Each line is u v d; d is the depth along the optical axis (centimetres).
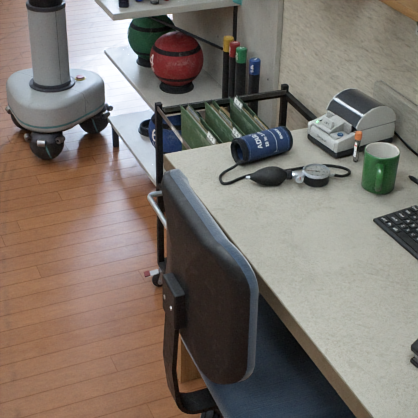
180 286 175.8
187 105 258.8
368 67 235.2
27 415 241.5
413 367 151.8
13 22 497.9
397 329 160.3
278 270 175.0
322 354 154.2
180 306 175.0
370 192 201.0
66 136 381.6
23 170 355.8
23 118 353.8
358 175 208.0
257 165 211.1
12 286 290.5
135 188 345.6
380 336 158.6
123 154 369.0
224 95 306.9
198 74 320.1
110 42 475.3
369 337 158.3
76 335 270.3
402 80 221.9
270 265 176.4
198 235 161.4
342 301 167.0
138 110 405.0
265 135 210.2
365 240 184.8
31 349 264.5
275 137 210.7
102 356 262.5
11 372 255.8
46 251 308.0
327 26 250.9
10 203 334.3
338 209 195.0
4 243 311.6
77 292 288.5
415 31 212.8
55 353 263.2
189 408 193.3
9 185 345.5
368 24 231.2
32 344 266.4
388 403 144.3
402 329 160.4
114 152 370.3
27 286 290.7
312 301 166.8
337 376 150.3
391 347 156.1
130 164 361.8
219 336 167.3
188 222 165.4
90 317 277.8
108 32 487.8
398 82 223.7
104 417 241.5
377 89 229.3
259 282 174.3
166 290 178.0
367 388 147.2
